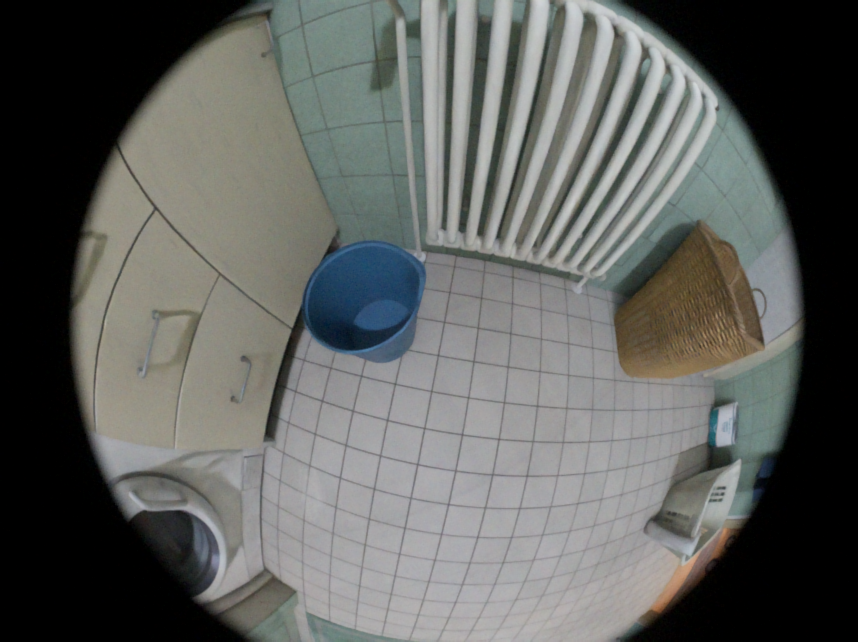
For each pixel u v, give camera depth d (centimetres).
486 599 31.9
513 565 38.0
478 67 22.1
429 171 35.3
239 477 36.1
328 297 53.0
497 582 35.3
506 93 26.2
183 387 21.3
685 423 49.7
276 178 36.4
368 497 48.1
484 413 57.7
